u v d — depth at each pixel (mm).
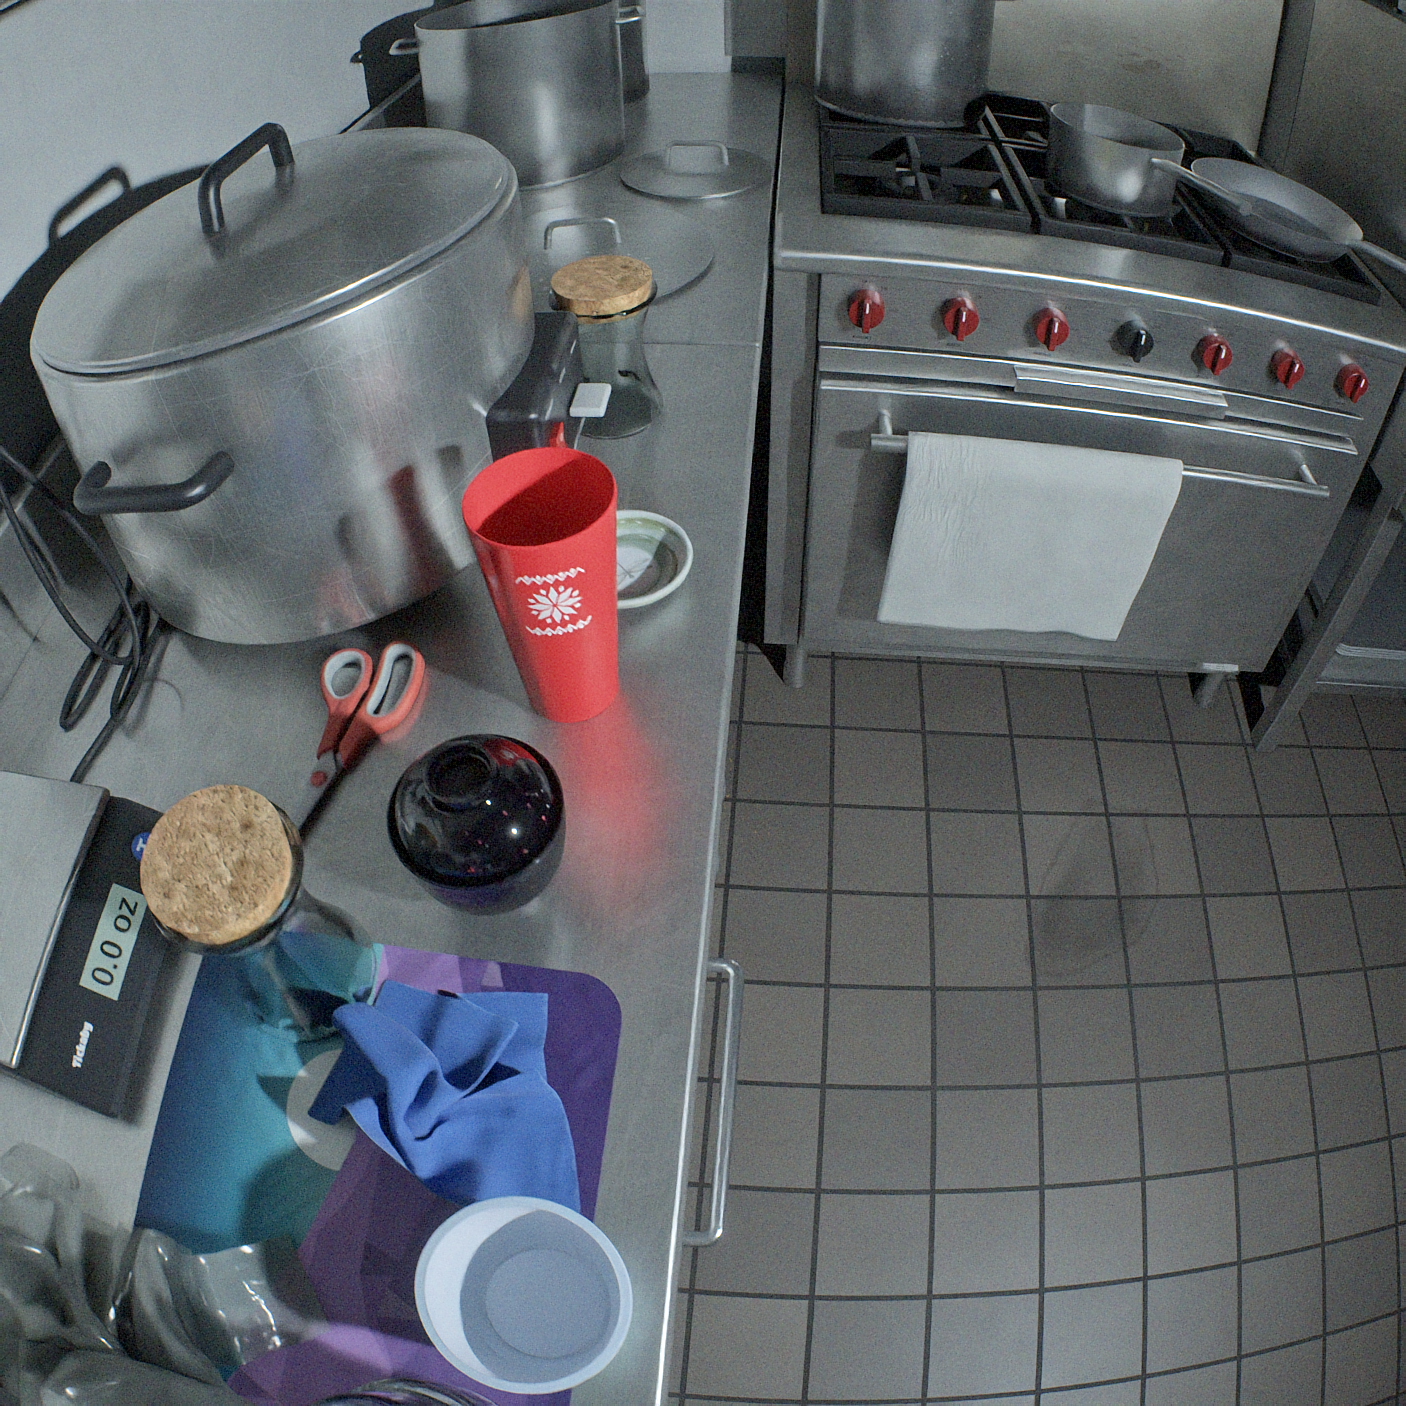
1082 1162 1220
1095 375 1167
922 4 1129
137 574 610
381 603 633
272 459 519
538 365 646
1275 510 1264
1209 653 1508
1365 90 1041
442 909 537
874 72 1234
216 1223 405
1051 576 1308
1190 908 1477
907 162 1307
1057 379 1156
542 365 646
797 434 1324
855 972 1436
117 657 628
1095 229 1075
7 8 474
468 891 468
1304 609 1625
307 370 490
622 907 540
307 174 558
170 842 405
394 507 589
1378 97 1010
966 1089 1308
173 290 473
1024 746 1697
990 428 1226
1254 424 1184
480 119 1093
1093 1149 1232
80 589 713
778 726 1732
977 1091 1305
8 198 575
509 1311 389
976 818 1605
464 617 681
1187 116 1441
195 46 782
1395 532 1236
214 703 633
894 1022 1381
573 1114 461
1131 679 1792
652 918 536
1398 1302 973
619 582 689
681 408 837
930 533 1271
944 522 1258
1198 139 1446
